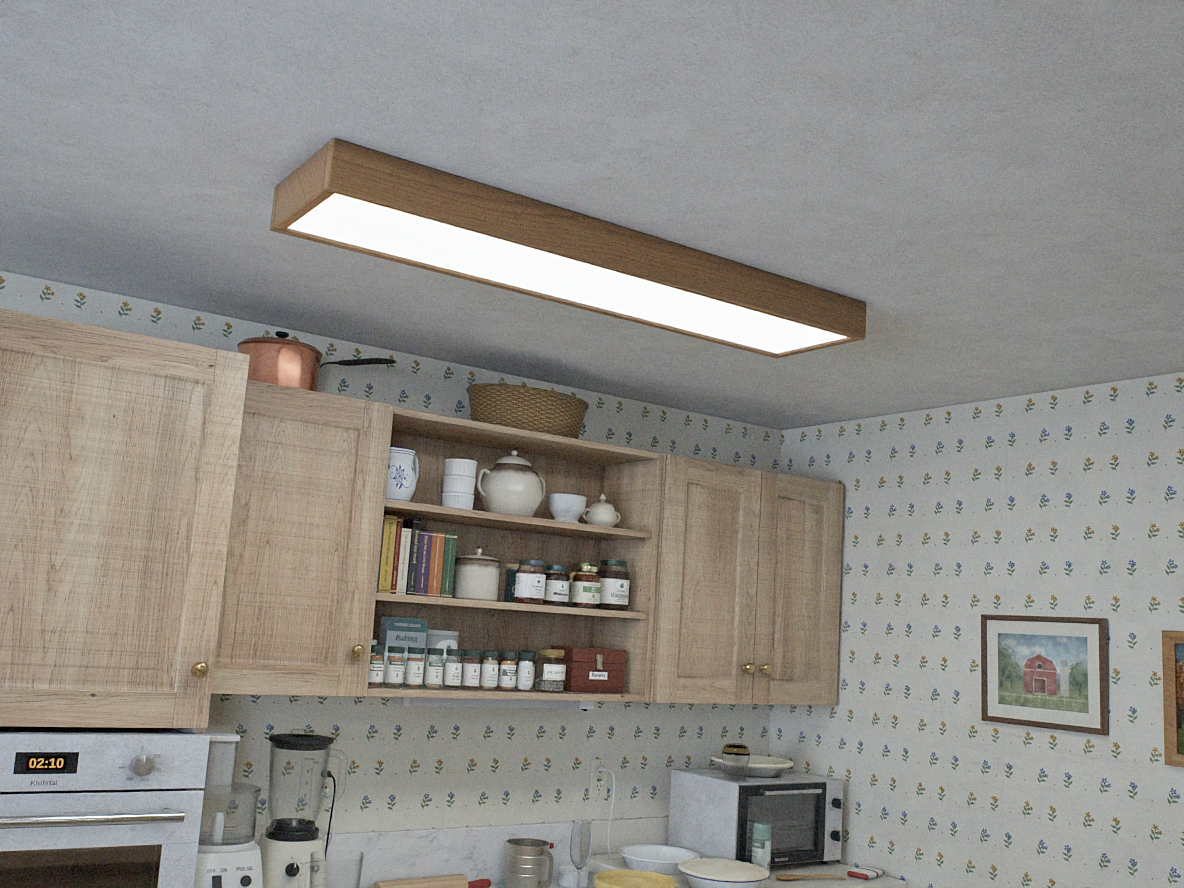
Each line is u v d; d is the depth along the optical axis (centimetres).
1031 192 181.8
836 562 371.2
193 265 252.2
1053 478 314.6
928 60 142.7
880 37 138.1
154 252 244.3
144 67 158.3
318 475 272.2
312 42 148.4
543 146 176.9
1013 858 307.3
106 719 214.7
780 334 248.6
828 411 369.0
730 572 344.8
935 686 337.1
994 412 334.1
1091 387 309.0
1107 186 177.3
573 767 344.2
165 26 146.4
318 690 266.9
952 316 253.5
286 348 276.6
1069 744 298.8
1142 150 163.7
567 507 325.7
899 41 138.7
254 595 260.4
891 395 338.9
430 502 323.0
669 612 329.4
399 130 174.3
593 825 343.9
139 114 174.0
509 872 314.5
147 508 223.0
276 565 264.1
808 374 318.9
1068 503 309.7
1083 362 285.6
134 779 214.2
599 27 140.2
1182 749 272.6
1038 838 302.1
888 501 362.7
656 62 148.1
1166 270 213.7
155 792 216.2
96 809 209.9
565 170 185.8
